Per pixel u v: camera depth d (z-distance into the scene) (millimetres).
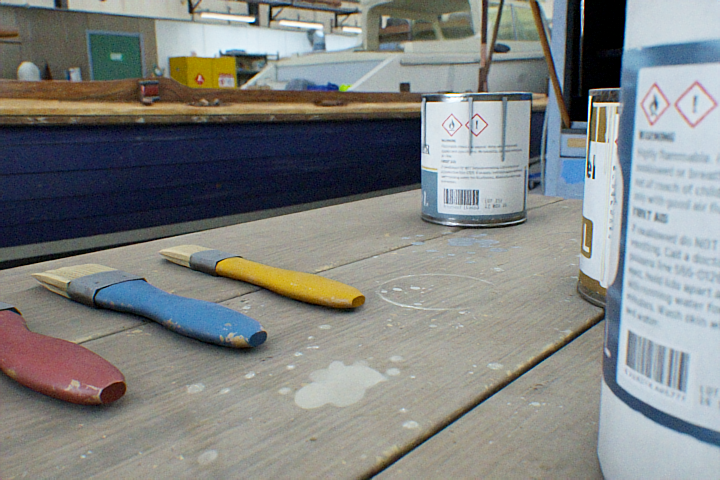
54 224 1879
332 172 2494
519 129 620
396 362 314
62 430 254
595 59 2894
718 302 163
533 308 390
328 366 311
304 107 2263
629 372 190
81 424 259
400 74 7030
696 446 173
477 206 622
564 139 2613
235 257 476
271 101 2381
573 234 594
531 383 290
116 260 525
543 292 421
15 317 345
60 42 10383
